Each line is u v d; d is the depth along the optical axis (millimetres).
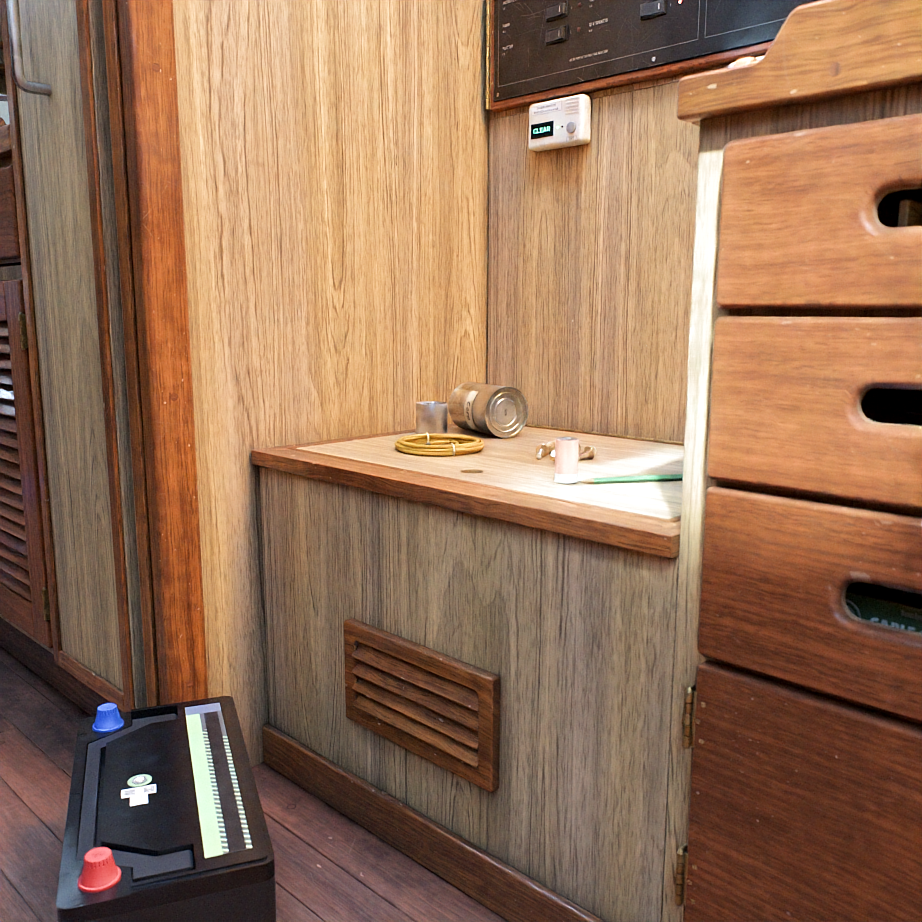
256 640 1219
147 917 716
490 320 1468
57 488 1241
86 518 1180
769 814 688
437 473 1002
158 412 1036
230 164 1101
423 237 1351
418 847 1018
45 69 1096
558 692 851
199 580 1103
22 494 1354
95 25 1002
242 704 1215
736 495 676
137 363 1042
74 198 1083
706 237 684
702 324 695
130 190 1003
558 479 942
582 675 827
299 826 1097
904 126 560
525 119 1365
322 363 1242
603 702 813
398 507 986
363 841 1066
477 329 1464
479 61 1391
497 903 933
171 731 975
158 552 1066
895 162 567
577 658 829
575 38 1260
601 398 1328
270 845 771
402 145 1298
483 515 877
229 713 1019
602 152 1274
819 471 627
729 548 684
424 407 1269
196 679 1117
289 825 1099
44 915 935
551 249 1360
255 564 1202
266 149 1135
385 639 1010
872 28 565
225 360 1130
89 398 1125
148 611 1097
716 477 687
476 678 910
